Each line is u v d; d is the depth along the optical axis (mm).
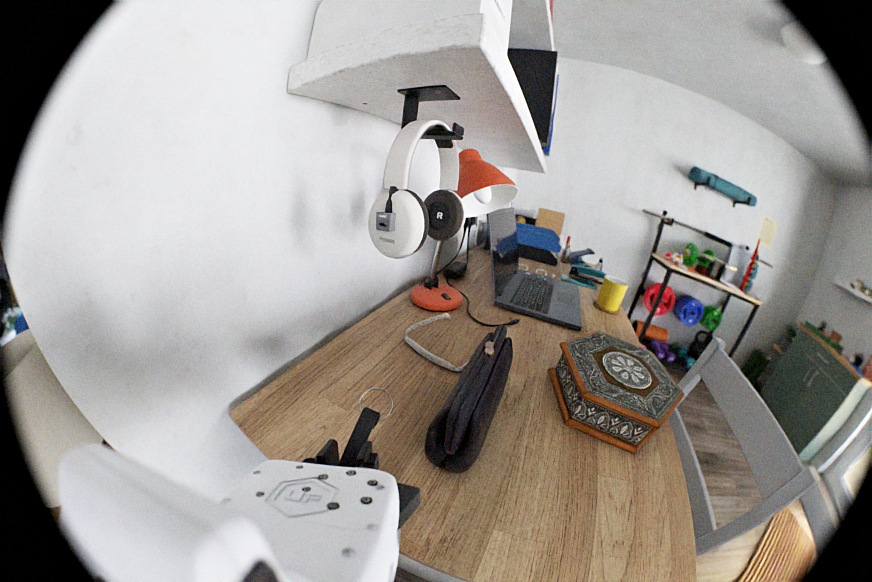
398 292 685
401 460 259
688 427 1037
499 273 660
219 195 205
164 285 169
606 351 386
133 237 123
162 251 159
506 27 182
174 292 182
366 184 442
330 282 436
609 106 1309
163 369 175
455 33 136
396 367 407
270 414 276
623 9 534
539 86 537
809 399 545
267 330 328
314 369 372
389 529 90
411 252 285
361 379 371
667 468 233
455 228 378
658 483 216
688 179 1258
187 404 207
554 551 163
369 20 163
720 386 308
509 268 766
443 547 171
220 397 258
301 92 228
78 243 65
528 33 461
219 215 214
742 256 1085
